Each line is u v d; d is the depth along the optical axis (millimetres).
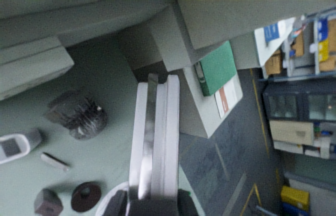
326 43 2403
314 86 2650
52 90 304
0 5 131
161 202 104
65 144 321
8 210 269
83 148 343
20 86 159
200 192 1948
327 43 2396
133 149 186
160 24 326
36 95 289
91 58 348
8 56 151
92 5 201
